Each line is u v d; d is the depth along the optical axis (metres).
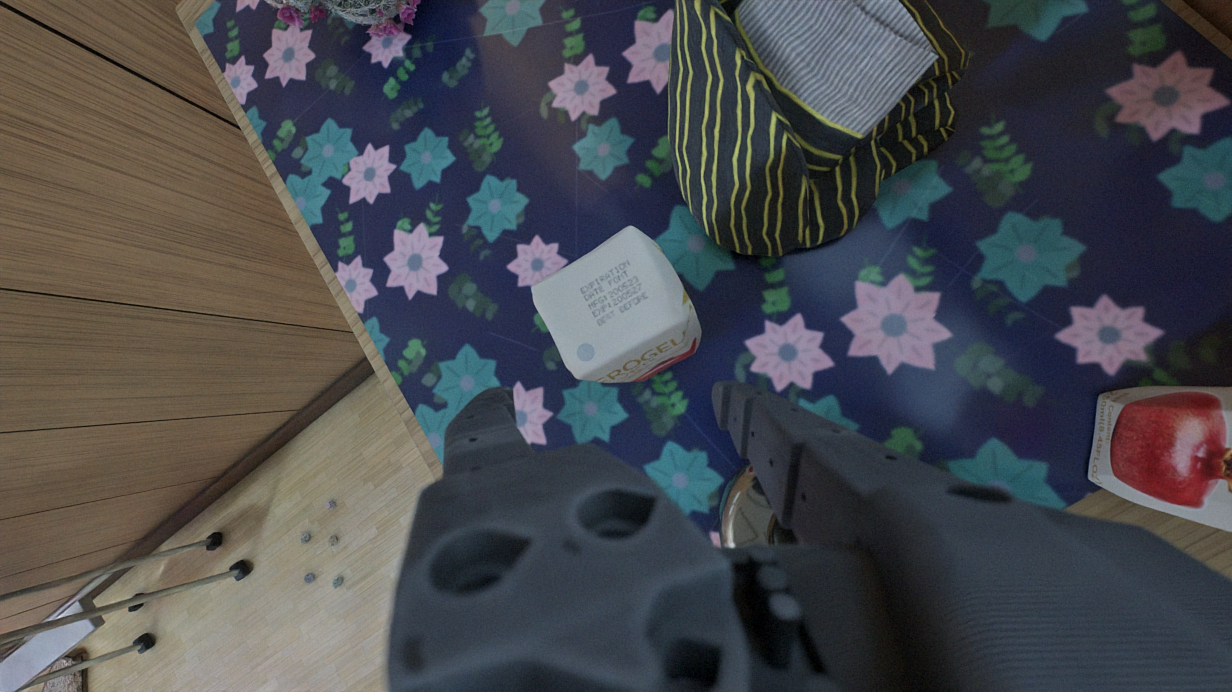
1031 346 0.193
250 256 0.638
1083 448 0.187
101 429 0.759
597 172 0.247
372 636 1.096
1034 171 0.198
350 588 1.121
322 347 0.935
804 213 0.180
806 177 0.171
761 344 0.220
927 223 0.206
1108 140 0.192
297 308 0.788
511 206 0.258
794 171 0.171
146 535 1.201
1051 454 0.189
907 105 0.184
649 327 0.128
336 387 1.092
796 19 0.161
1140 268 0.186
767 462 0.081
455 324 0.262
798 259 0.219
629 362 0.138
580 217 0.248
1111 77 0.193
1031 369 0.193
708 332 0.227
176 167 0.485
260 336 0.794
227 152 0.502
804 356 0.215
